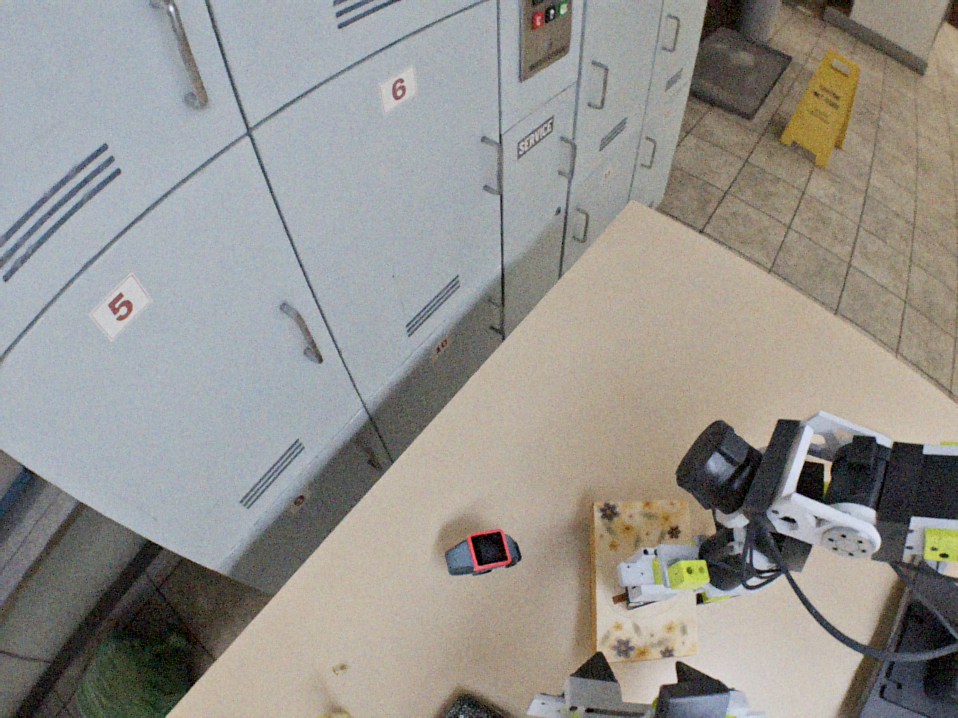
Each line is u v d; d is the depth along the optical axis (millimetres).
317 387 781
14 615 874
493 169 875
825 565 542
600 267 796
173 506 615
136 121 345
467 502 611
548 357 713
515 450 644
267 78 438
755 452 381
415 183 727
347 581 559
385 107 594
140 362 476
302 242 607
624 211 862
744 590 470
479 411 673
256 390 664
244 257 538
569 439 650
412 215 763
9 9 191
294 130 504
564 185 1158
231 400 631
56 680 1083
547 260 1309
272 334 640
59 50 248
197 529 681
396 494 616
